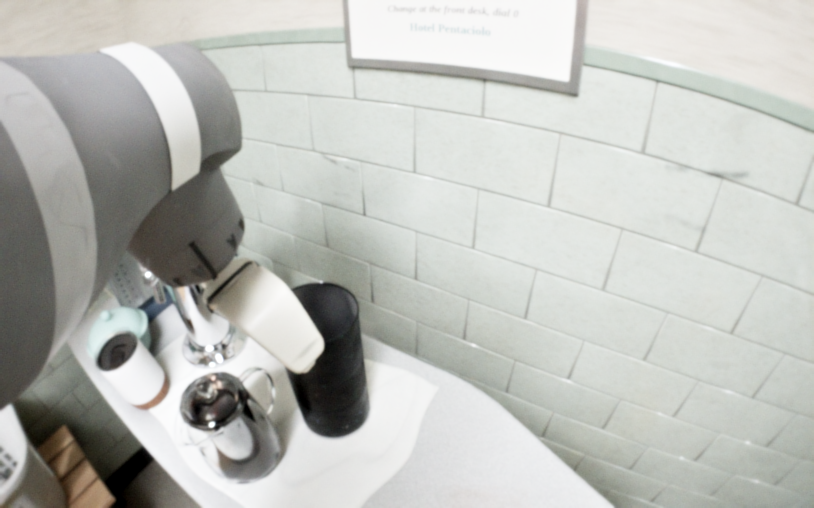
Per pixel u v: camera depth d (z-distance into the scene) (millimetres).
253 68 662
